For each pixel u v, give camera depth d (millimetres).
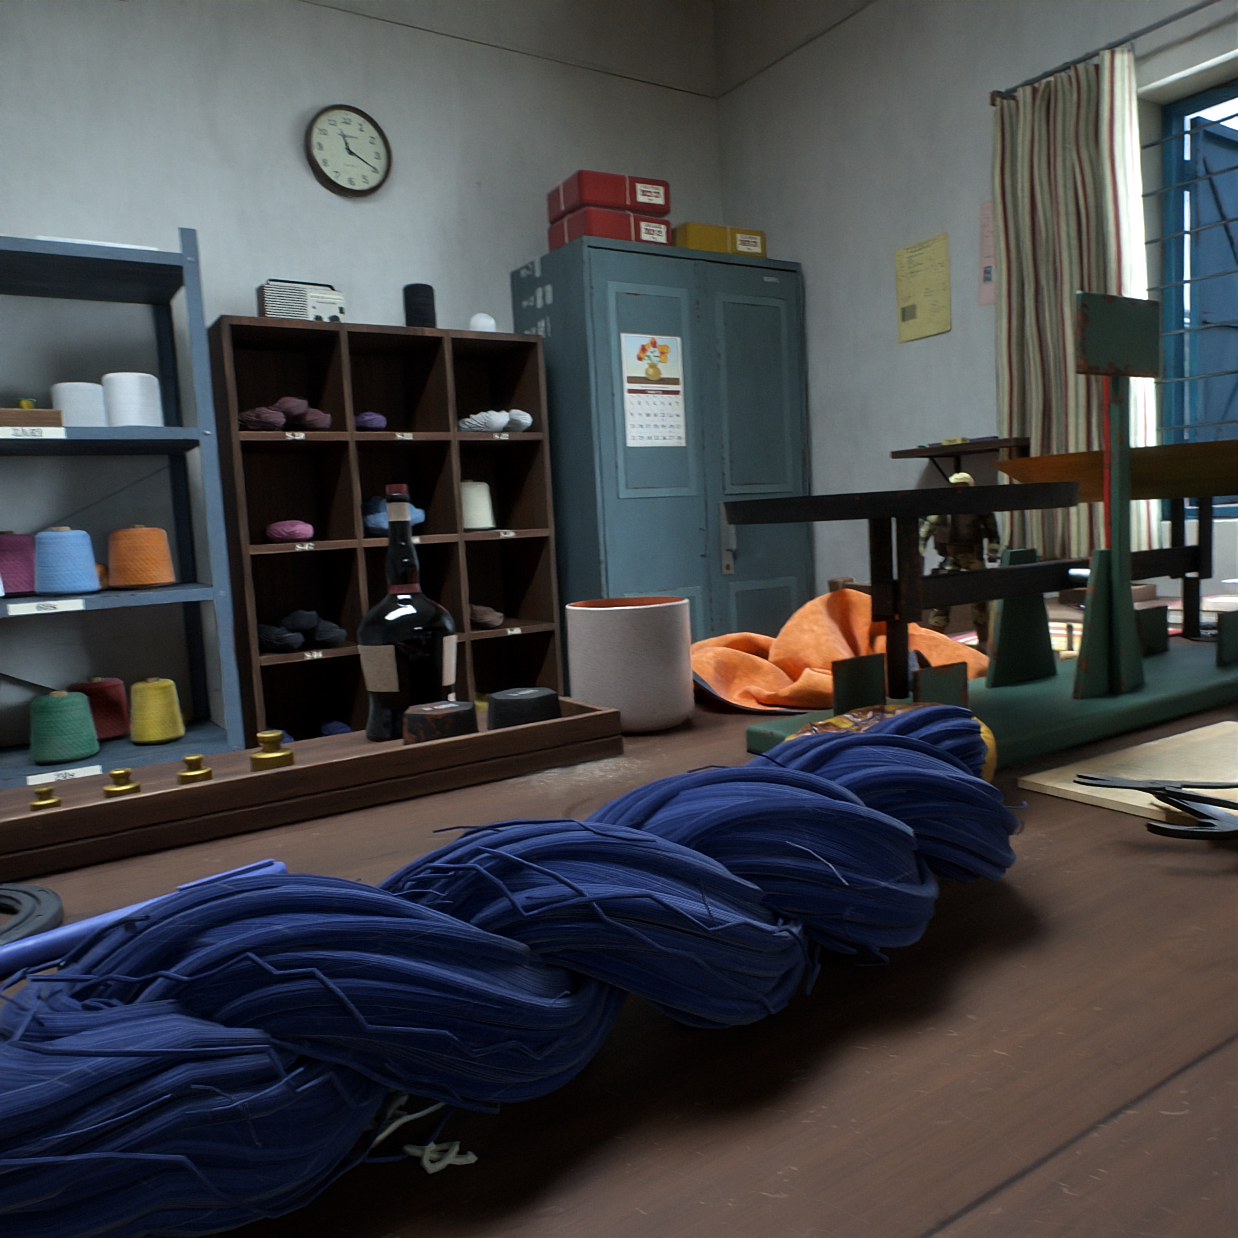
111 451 2662
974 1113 218
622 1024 264
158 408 2531
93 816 422
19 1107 161
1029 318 2693
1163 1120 212
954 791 295
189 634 2904
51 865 413
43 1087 163
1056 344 2674
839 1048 247
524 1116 226
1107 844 380
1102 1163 200
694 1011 231
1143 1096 221
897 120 3164
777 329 3444
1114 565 578
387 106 3163
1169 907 320
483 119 3343
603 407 3082
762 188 3705
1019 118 2630
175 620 2895
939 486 3162
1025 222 2675
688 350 3243
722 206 3901
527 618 3312
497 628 3077
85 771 2368
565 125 3513
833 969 289
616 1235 187
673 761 545
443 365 2935
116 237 2765
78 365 2730
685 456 3255
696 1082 236
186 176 2855
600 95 3585
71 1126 161
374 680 627
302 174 3030
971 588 556
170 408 2847
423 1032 190
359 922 197
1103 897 331
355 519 2793
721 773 269
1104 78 2438
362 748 566
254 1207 173
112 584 2580
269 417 2637
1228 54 2362
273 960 192
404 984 193
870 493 444
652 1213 192
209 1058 178
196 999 193
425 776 502
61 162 2686
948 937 306
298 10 3001
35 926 340
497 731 525
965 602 554
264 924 198
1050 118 2615
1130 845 378
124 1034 179
